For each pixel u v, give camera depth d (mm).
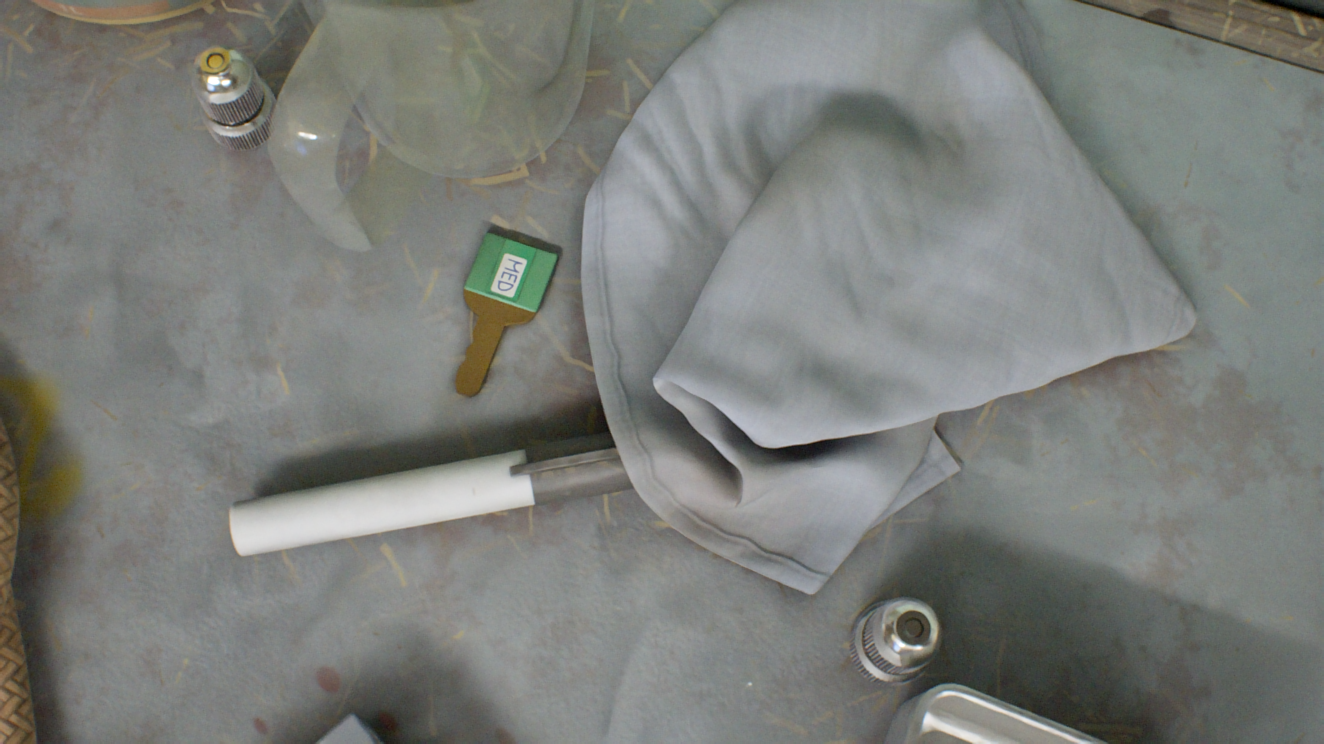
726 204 472
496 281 465
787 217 447
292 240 471
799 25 484
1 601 414
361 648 431
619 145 474
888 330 443
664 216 464
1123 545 445
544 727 425
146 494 444
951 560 442
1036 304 449
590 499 446
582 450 433
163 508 443
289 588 436
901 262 451
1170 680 432
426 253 471
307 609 434
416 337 462
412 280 468
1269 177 485
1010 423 456
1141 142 489
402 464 449
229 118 464
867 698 429
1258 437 456
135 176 477
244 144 477
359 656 430
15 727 410
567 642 432
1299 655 435
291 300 465
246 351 459
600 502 446
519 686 428
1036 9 504
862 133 466
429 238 472
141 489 444
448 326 463
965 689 391
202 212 474
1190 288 472
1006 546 444
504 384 457
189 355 458
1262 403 460
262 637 431
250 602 434
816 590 435
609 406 438
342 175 479
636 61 494
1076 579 441
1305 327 469
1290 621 438
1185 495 450
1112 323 453
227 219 473
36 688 425
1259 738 427
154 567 437
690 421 438
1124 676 432
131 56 492
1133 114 492
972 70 477
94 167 478
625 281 458
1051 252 454
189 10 494
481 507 432
